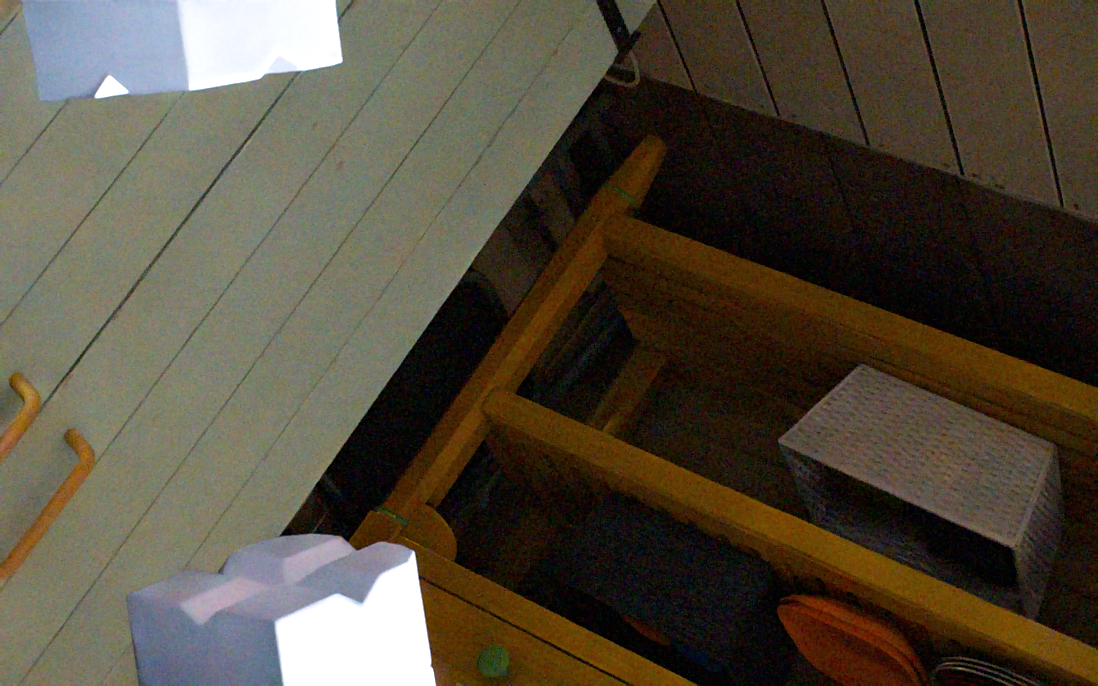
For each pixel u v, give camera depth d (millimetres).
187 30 146
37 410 1733
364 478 3024
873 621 2577
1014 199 2611
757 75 2725
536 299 2933
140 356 1870
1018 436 2696
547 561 2767
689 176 3086
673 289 2980
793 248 3084
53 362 1788
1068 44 2279
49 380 1791
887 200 2800
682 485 2697
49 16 155
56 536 1860
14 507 1807
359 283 2085
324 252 2027
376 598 162
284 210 1964
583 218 2984
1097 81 2305
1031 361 2946
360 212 2051
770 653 2768
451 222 2174
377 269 2101
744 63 2718
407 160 2083
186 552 2009
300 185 1967
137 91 151
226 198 1893
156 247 1842
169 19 146
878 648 2660
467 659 2661
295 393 2062
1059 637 2422
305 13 155
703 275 2878
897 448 2713
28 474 1808
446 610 2710
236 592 164
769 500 3196
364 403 2156
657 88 2915
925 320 3031
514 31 2154
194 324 1913
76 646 1928
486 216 2220
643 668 2573
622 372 3215
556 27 2209
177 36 146
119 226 1798
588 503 2942
